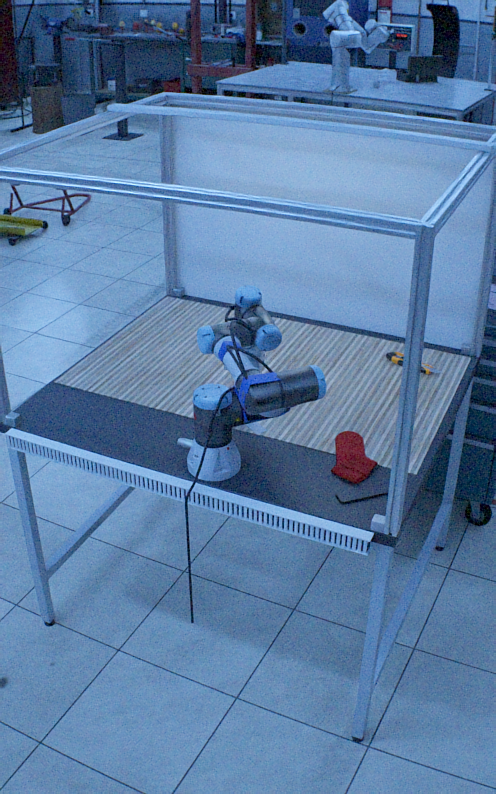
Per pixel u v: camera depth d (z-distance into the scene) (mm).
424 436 2117
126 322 4484
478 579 2750
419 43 8264
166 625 2584
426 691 2338
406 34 6972
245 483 1953
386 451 2060
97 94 9576
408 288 2522
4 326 4457
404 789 2046
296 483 1952
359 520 1832
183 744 2186
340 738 2200
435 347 2550
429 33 8165
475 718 2242
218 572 2801
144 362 2462
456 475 2709
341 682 2378
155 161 7410
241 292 1925
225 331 1834
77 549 2896
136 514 3071
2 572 2783
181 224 2768
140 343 2569
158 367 2435
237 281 2778
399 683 2368
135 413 2221
